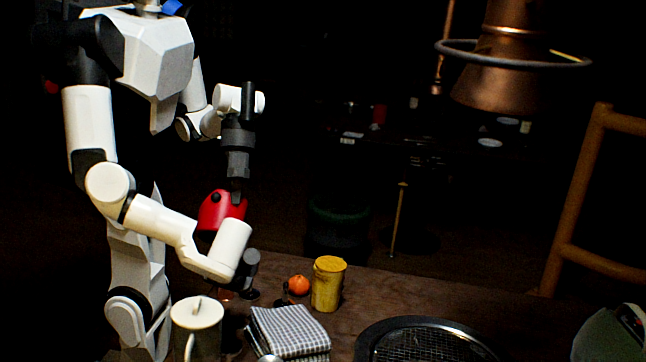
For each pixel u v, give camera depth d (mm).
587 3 6852
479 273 3111
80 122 1013
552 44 7121
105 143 1031
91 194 998
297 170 4410
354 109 3247
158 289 1538
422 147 2781
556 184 4556
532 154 2810
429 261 3196
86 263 2903
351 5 7433
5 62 5181
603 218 3971
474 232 3599
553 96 7376
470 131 3128
